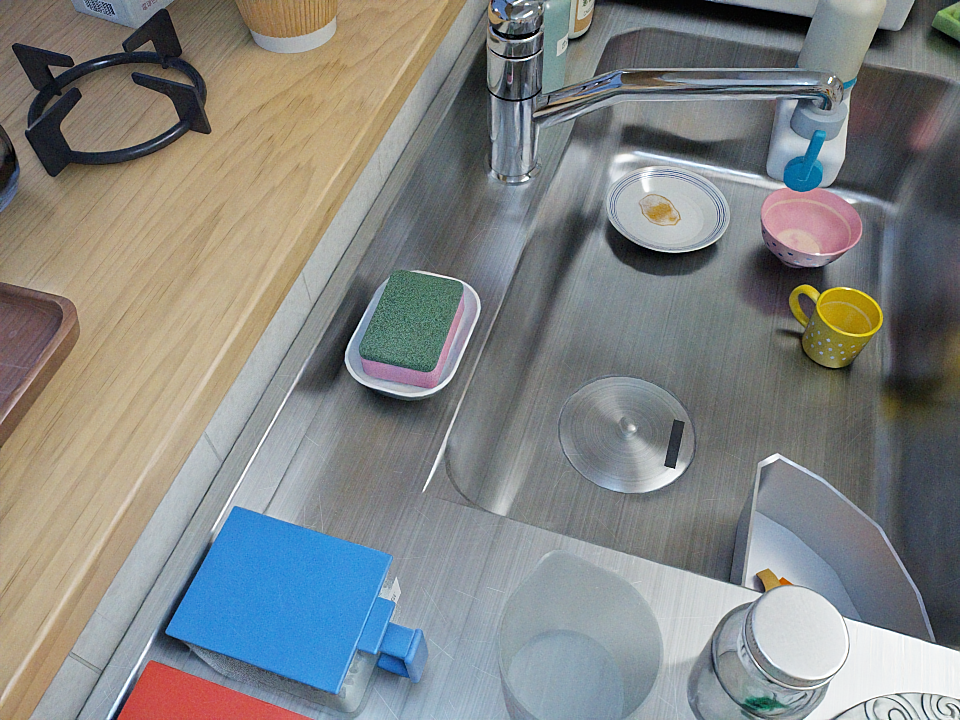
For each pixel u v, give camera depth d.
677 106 1.026
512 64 0.686
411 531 0.580
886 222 1.015
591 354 0.905
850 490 0.800
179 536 0.520
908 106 0.931
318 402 0.638
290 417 0.591
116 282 0.499
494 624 0.539
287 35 0.625
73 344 0.461
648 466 0.822
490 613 0.544
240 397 0.553
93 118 0.596
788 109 0.686
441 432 0.628
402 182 0.711
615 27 0.957
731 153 1.054
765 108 0.990
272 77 0.623
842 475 0.811
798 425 0.846
